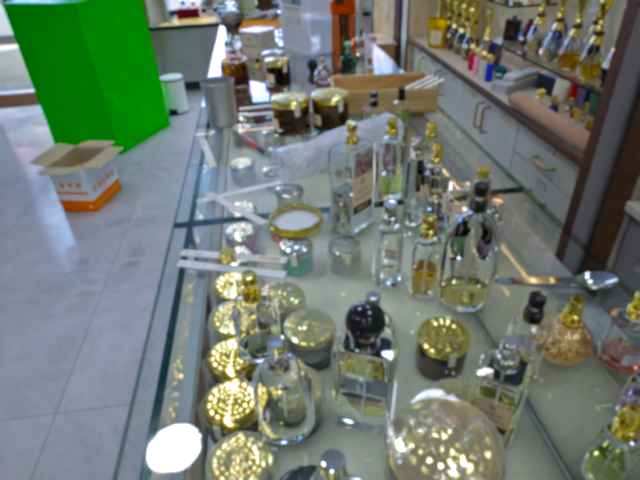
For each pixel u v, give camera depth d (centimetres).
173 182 281.9
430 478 31.5
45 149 332.9
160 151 321.3
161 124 353.0
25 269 215.4
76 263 217.7
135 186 279.6
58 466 135.5
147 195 269.7
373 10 405.0
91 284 204.4
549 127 171.9
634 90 138.1
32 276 210.8
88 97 301.5
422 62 310.0
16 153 329.1
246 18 220.0
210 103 103.0
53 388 158.8
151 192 272.5
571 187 168.7
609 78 137.9
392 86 118.2
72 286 203.8
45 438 143.2
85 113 309.7
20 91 457.4
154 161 308.1
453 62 261.6
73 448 140.1
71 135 324.6
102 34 288.5
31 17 282.4
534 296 41.8
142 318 185.4
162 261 216.2
